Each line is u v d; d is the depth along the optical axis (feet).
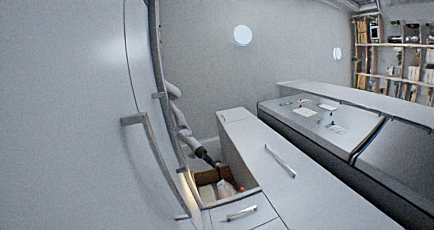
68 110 0.174
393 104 2.694
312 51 8.032
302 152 2.612
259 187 1.866
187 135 2.823
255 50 6.705
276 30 6.816
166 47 5.303
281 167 2.305
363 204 1.079
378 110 2.391
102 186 0.222
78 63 0.214
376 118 2.347
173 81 5.768
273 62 7.215
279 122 3.638
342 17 8.541
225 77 6.538
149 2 0.846
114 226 0.188
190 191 1.383
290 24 7.013
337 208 1.211
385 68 7.508
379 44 6.745
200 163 5.220
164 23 4.993
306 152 2.676
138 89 0.650
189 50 5.678
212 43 5.936
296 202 1.521
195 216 1.149
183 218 0.634
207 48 5.921
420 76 4.484
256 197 1.742
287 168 2.250
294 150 2.731
